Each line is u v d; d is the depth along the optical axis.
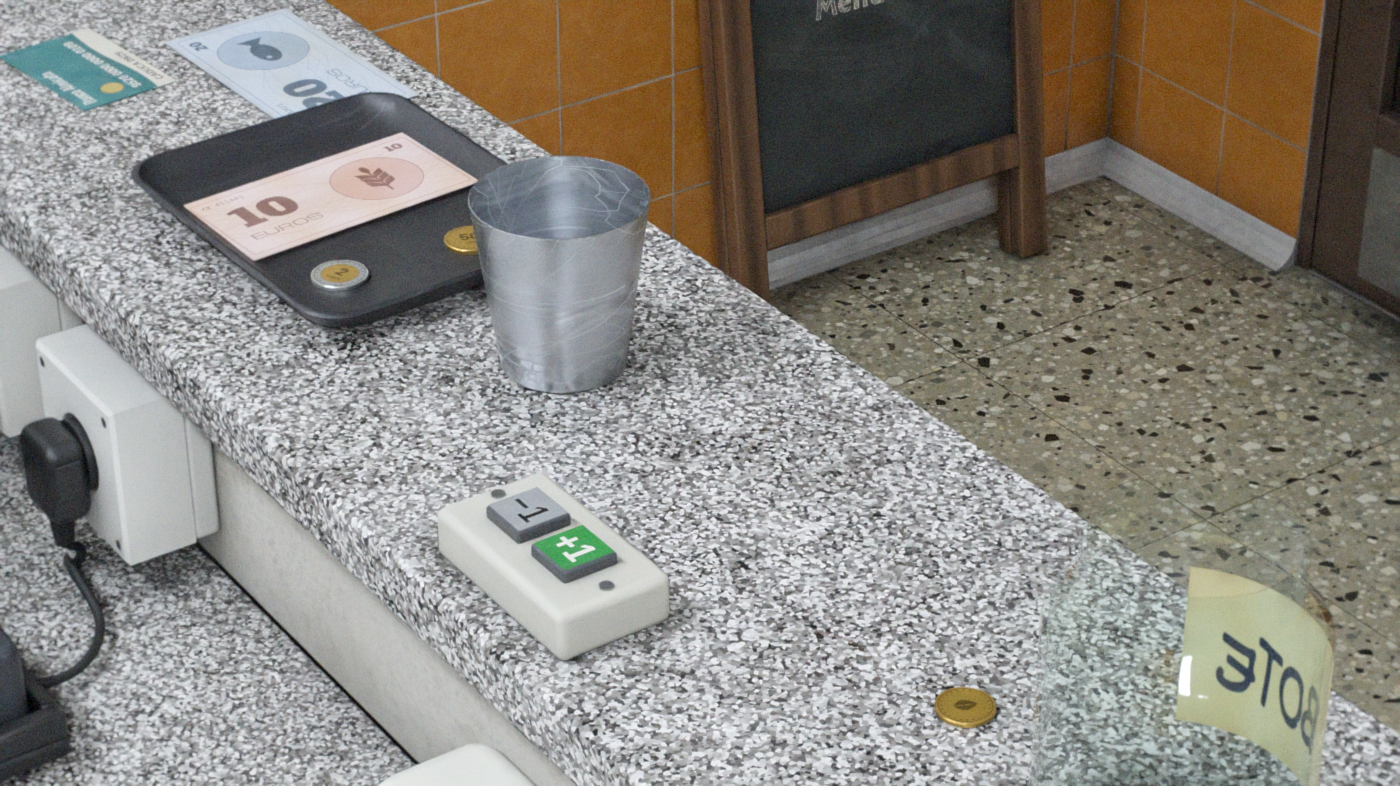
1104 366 3.457
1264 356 3.476
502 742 1.267
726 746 1.076
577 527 1.146
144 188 1.412
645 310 1.344
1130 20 3.779
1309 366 3.457
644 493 1.217
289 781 1.339
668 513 1.204
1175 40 3.720
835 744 1.077
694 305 1.348
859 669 1.115
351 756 1.354
